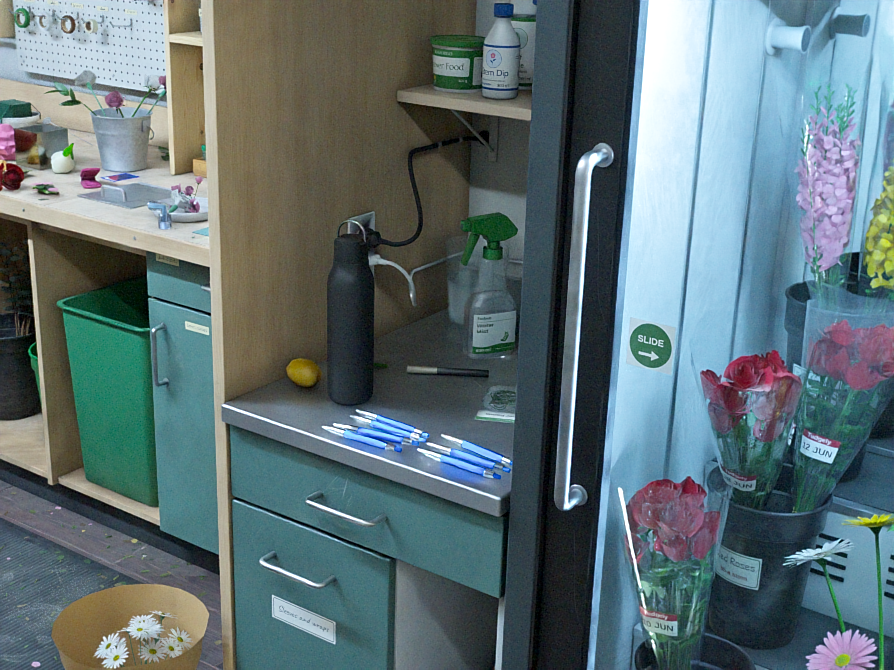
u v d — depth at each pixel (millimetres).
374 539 1858
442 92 2135
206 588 3147
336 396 1952
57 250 3264
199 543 3123
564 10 1453
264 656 2073
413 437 1839
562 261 1558
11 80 4053
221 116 1819
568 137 1503
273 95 1899
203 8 1771
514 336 2180
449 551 1779
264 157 1913
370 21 2049
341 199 2088
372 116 2107
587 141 1490
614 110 1460
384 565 1860
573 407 1545
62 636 2098
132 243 2891
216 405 1973
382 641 1905
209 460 3019
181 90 3348
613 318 1539
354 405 1961
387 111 2138
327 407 1950
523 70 2176
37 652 2861
